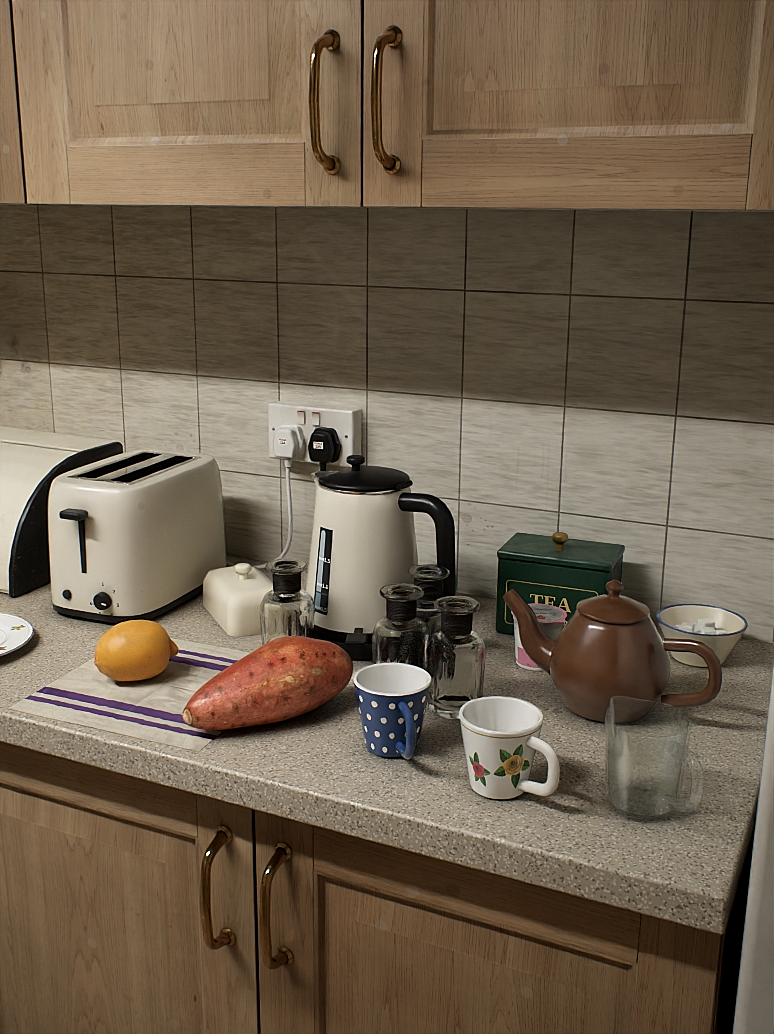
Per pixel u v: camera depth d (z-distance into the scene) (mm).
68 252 1808
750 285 1374
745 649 1443
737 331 1394
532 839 1008
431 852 1041
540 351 1509
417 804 1065
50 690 1304
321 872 1148
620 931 1013
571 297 1473
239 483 1774
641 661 1203
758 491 1430
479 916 1076
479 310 1532
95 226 1773
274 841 1164
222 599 1491
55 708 1257
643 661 1204
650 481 1488
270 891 1136
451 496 1619
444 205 1183
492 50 1123
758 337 1385
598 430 1501
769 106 1027
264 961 1155
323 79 1207
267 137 1256
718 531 1465
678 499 1477
